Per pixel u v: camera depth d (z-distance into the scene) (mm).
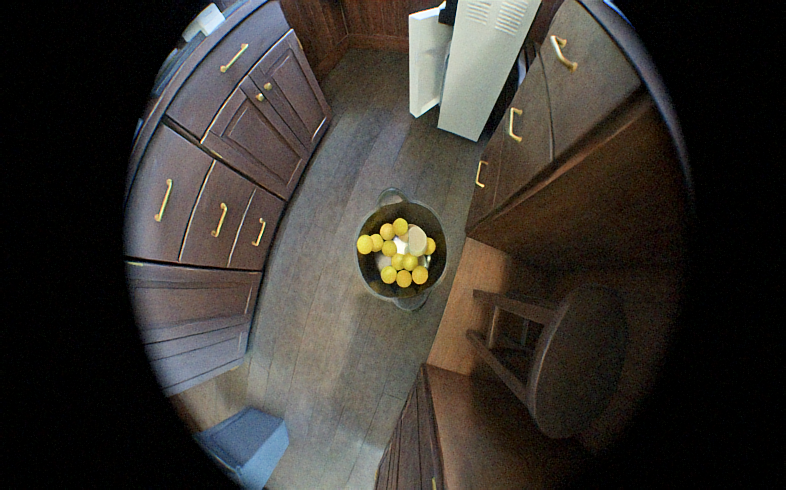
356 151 975
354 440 630
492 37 427
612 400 206
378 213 767
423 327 776
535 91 321
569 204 273
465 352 666
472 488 153
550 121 251
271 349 735
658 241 172
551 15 522
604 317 209
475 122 840
